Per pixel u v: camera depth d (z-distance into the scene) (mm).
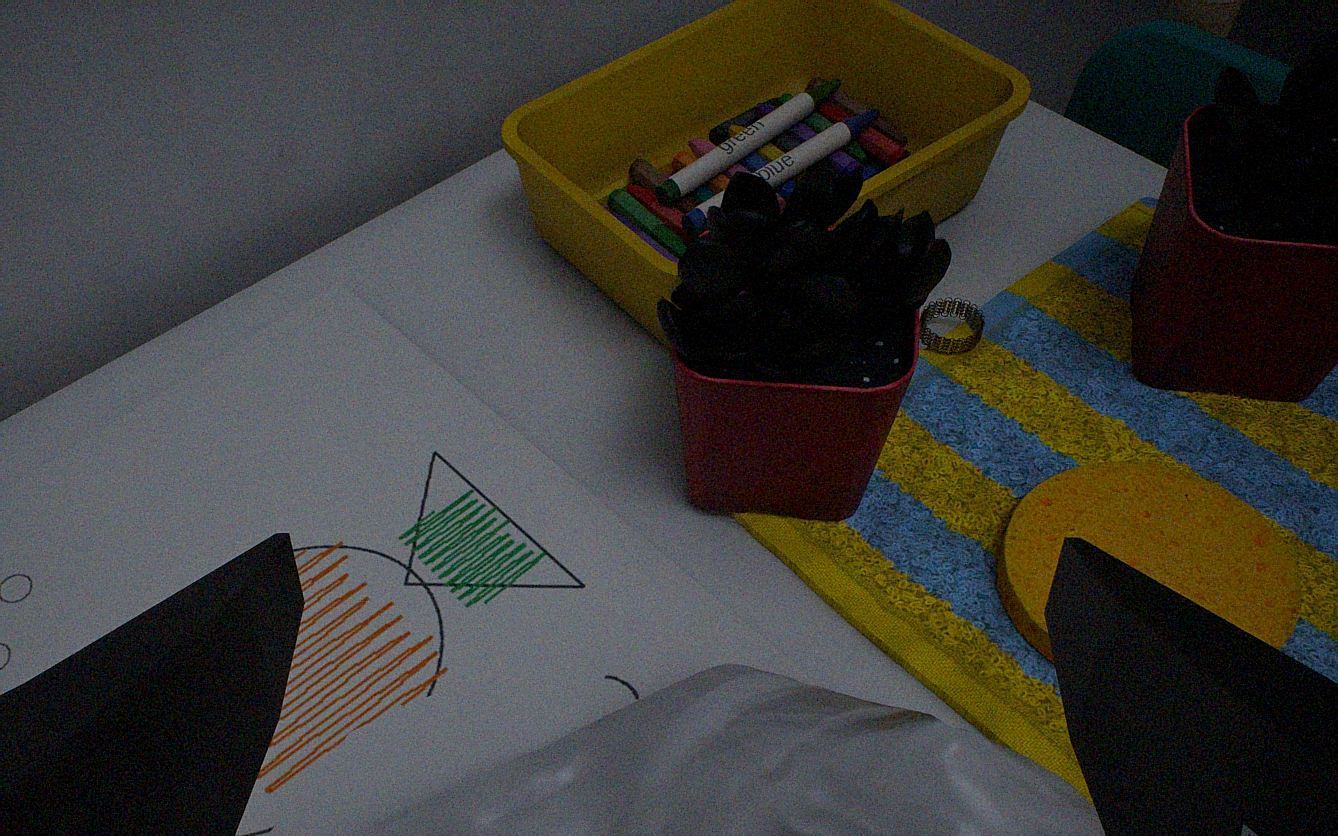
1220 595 302
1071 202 413
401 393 390
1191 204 310
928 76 411
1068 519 320
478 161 484
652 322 383
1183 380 349
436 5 422
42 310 406
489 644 333
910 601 322
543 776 305
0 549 369
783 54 448
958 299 392
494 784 303
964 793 239
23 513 377
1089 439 348
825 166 407
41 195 379
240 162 416
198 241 427
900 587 325
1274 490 331
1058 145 431
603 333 400
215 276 441
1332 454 336
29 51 347
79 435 398
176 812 107
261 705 121
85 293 412
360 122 436
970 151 383
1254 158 318
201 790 111
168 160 398
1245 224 315
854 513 341
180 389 402
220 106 397
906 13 410
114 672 99
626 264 373
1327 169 303
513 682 326
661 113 433
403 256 434
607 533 350
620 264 377
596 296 411
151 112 383
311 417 389
